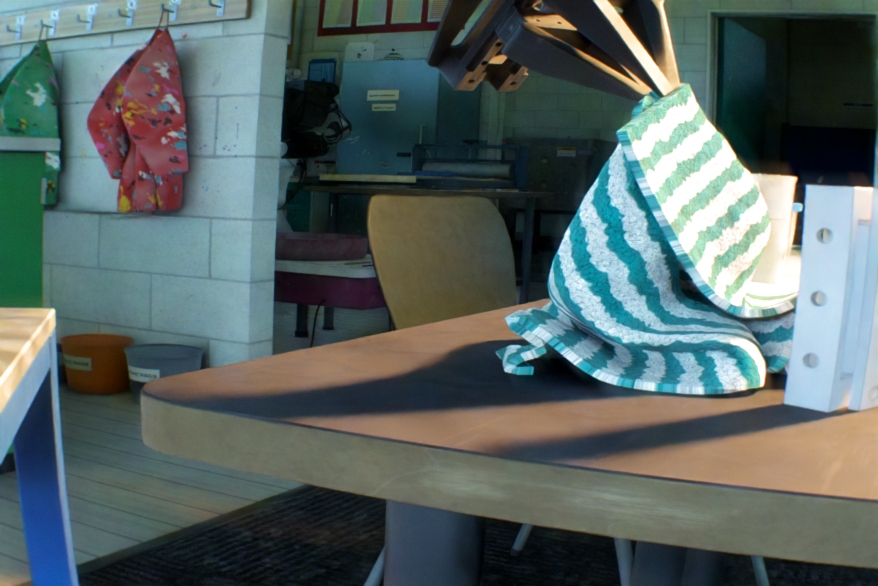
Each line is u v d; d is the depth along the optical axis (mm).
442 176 4211
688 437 310
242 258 2615
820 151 7925
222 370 397
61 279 2927
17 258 1789
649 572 711
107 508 1707
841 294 342
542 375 412
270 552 1549
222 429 329
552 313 493
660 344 397
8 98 2747
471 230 1398
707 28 5541
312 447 313
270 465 321
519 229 9492
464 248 1375
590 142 7996
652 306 415
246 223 2600
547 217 9362
